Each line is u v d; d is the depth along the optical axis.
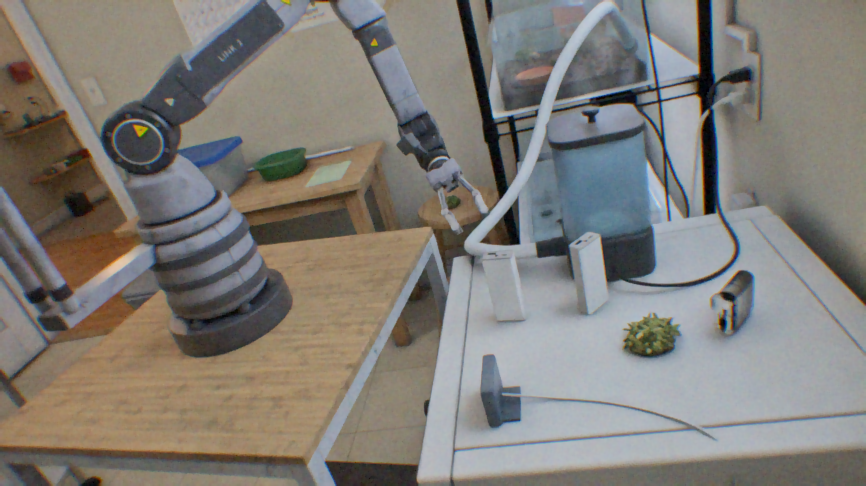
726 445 0.558
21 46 5.414
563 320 0.797
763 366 0.634
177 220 0.836
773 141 0.940
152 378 0.890
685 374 0.652
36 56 2.301
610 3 1.083
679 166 1.634
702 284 0.790
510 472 0.596
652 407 0.622
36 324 3.110
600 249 0.769
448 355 0.794
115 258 4.160
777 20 0.851
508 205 1.139
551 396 0.669
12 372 2.898
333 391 0.746
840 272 0.789
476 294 0.915
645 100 1.974
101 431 0.800
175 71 0.785
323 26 2.129
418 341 2.288
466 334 0.828
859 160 0.693
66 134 5.748
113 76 2.318
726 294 0.668
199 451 0.709
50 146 5.539
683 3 1.322
